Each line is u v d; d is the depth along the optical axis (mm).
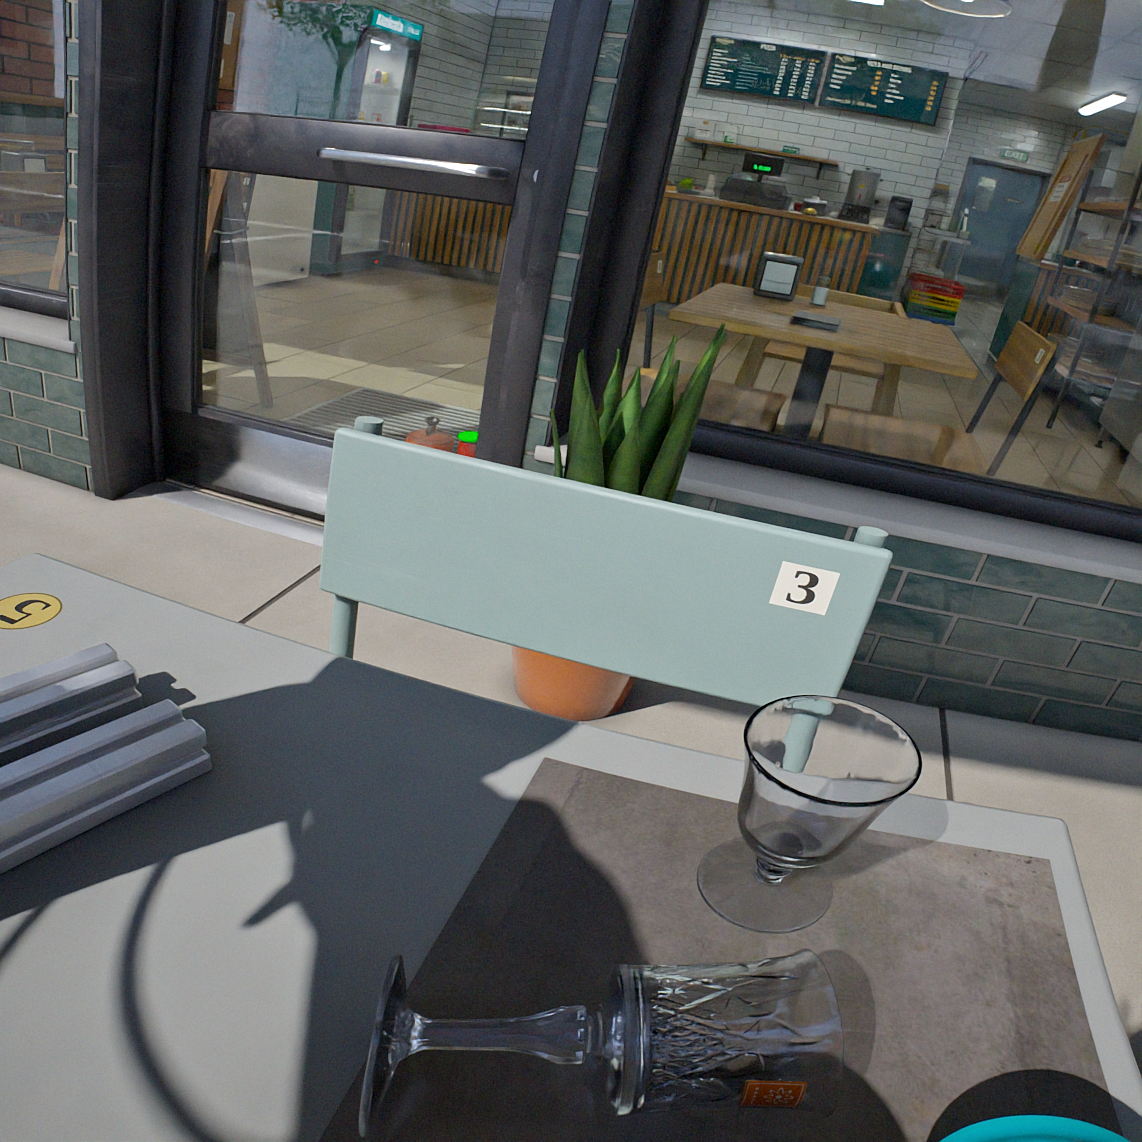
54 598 392
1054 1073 232
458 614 551
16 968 214
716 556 507
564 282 1359
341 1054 207
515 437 1476
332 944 242
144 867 254
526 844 305
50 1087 190
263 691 364
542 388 1438
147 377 1766
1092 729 1499
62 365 1638
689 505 1470
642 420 1164
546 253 1339
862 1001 251
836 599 500
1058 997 260
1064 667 1462
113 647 367
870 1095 219
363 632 1479
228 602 1475
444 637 1517
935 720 1502
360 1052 209
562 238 1332
